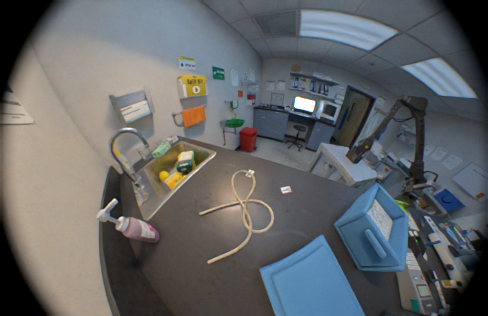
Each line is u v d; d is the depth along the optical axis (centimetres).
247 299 6.7
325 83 135.2
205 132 108.1
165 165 51.5
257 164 41.6
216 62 71.7
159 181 47.3
